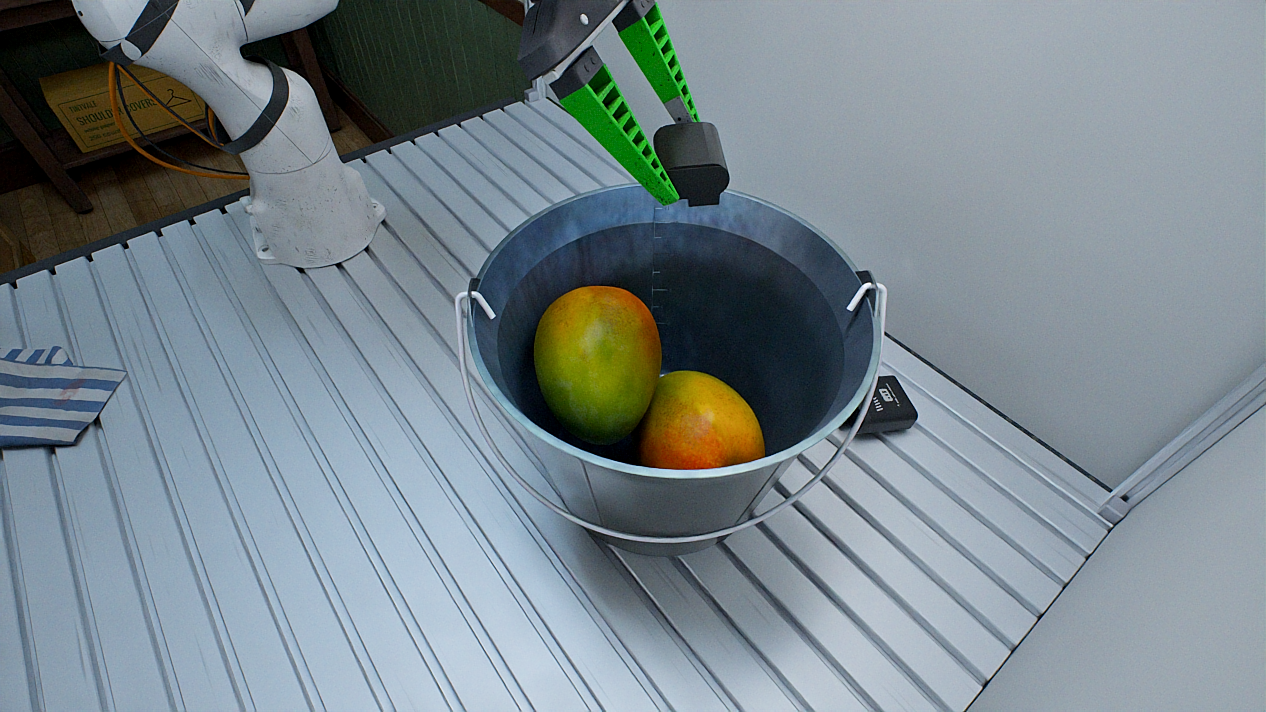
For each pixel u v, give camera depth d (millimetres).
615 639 572
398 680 538
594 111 373
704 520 521
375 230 934
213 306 832
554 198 993
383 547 616
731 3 759
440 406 742
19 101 2312
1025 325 652
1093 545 621
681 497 463
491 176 1032
